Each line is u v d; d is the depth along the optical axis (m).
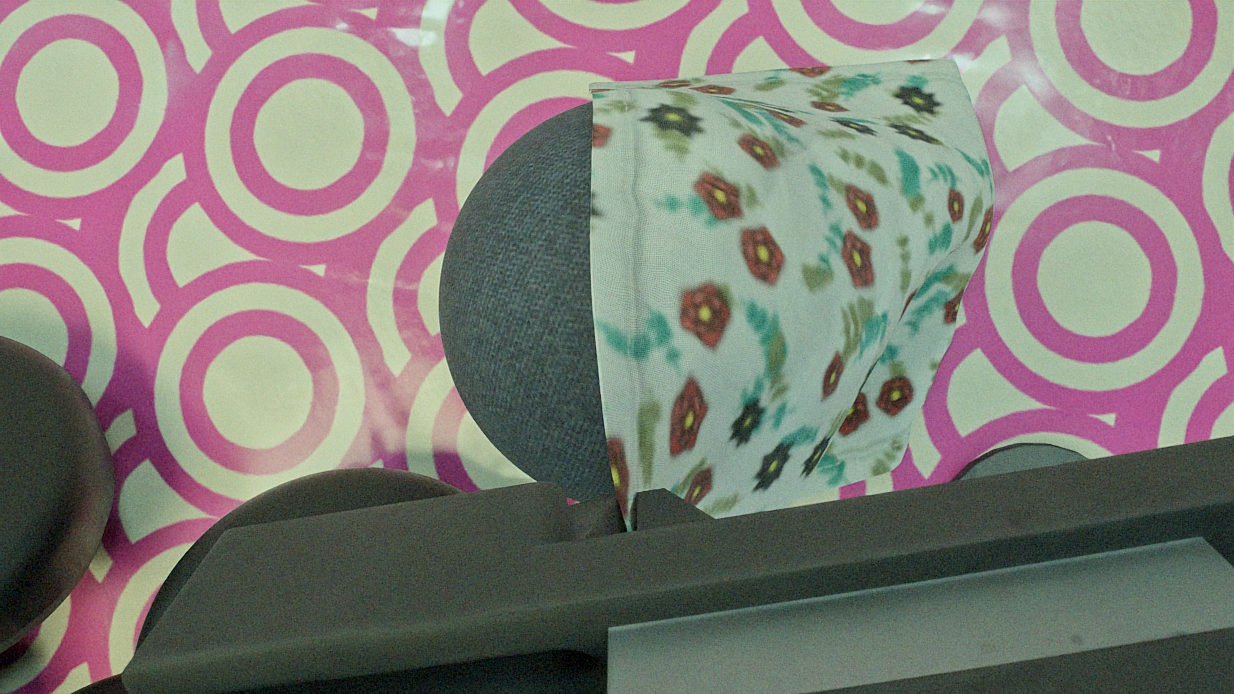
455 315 0.169
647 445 0.120
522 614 0.054
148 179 0.248
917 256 0.188
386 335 0.245
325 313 0.246
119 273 0.248
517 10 0.246
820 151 0.180
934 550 0.052
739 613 0.053
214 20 0.249
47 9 0.250
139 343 0.247
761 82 0.236
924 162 0.198
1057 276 0.239
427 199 0.245
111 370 0.247
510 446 0.173
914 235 0.187
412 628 0.054
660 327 0.129
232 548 0.067
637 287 0.130
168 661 0.056
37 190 0.249
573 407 0.155
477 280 0.162
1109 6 0.240
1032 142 0.240
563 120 0.171
